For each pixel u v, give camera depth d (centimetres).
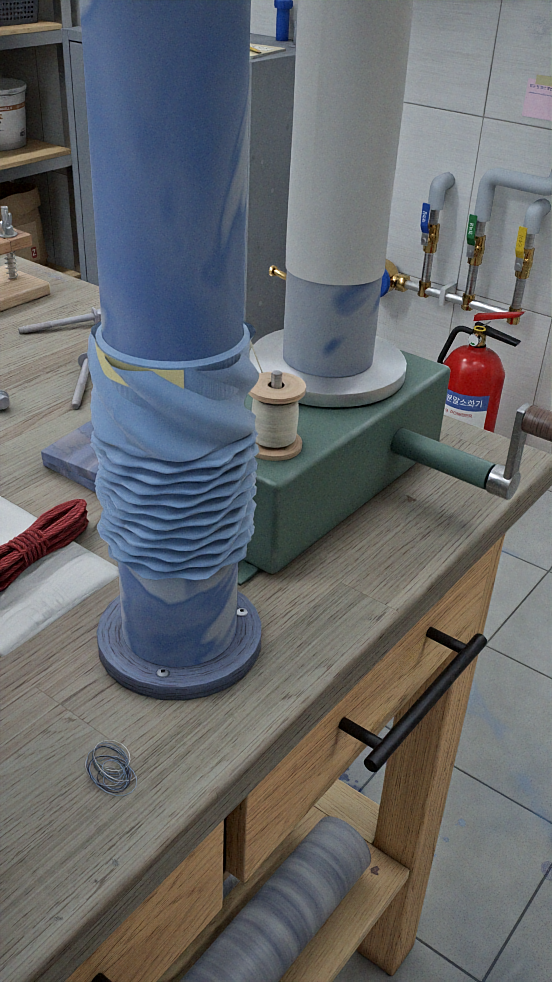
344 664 61.3
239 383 49.1
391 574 69.2
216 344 47.2
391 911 117.8
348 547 71.8
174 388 47.0
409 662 75.5
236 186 43.9
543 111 195.1
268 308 234.2
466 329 205.2
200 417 47.9
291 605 65.9
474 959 127.1
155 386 46.7
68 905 46.2
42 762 53.5
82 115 233.3
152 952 56.2
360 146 64.2
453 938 129.5
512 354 223.9
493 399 206.7
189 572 53.8
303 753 64.0
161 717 56.7
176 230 43.1
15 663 60.0
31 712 56.6
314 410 72.4
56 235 310.9
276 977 95.4
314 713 59.7
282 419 64.7
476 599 84.4
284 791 63.8
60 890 46.9
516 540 208.7
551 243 206.3
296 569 69.3
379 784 151.0
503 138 202.9
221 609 57.6
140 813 50.9
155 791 52.1
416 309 235.3
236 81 41.2
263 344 78.9
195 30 38.7
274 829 65.0
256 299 228.6
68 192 286.9
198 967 93.6
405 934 120.7
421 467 82.0
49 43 258.3
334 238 67.7
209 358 47.3
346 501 72.9
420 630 74.7
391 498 77.7
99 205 44.1
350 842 105.9
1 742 54.6
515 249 202.4
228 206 43.8
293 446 66.9
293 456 66.4
